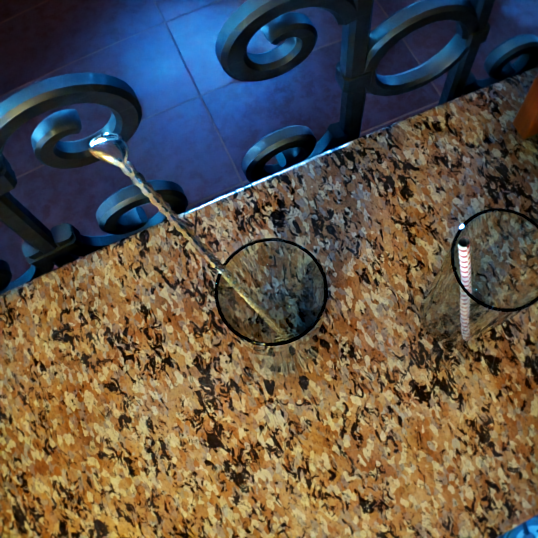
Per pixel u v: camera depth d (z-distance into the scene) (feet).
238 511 1.569
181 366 1.696
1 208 1.518
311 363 1.675
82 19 6.601
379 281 1.729
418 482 1.559
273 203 1.818
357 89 1.718
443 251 1.741
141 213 1.940
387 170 1.825
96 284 1.782
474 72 6.062
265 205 1.818
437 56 1.826
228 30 1.319
